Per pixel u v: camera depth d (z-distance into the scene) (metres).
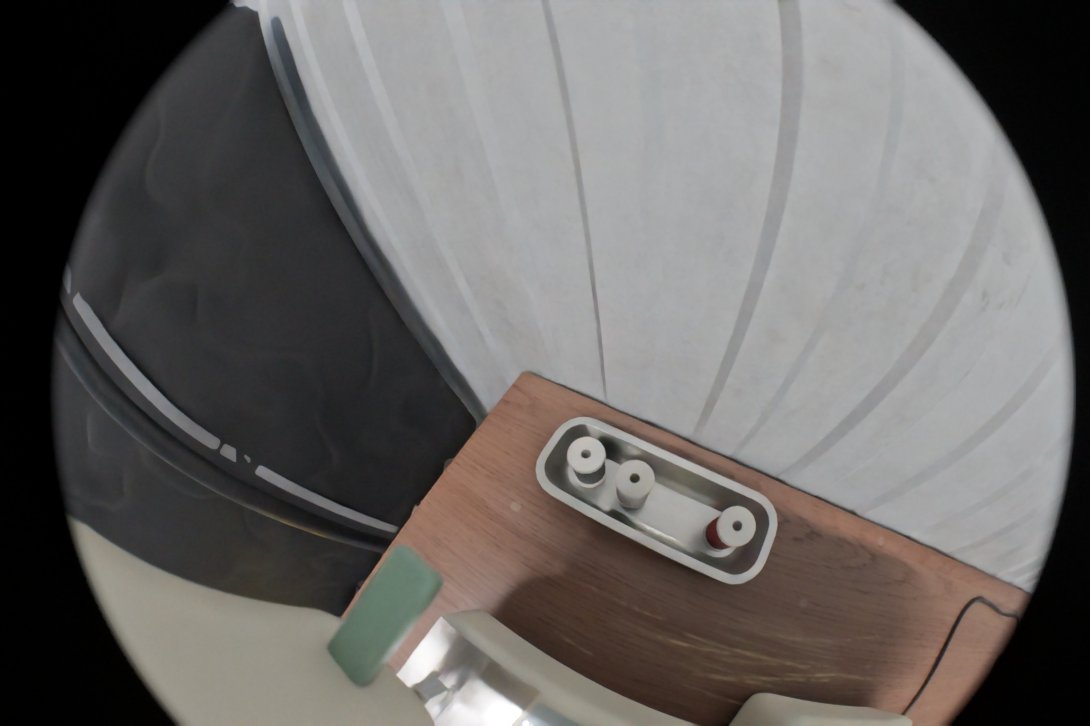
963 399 0.073
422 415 0.487
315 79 0.120
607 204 0.144
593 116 0.105
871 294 0.094
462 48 0.091
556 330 0.278
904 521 0.162
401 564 0.061
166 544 0.115
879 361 0.111
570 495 0.231
